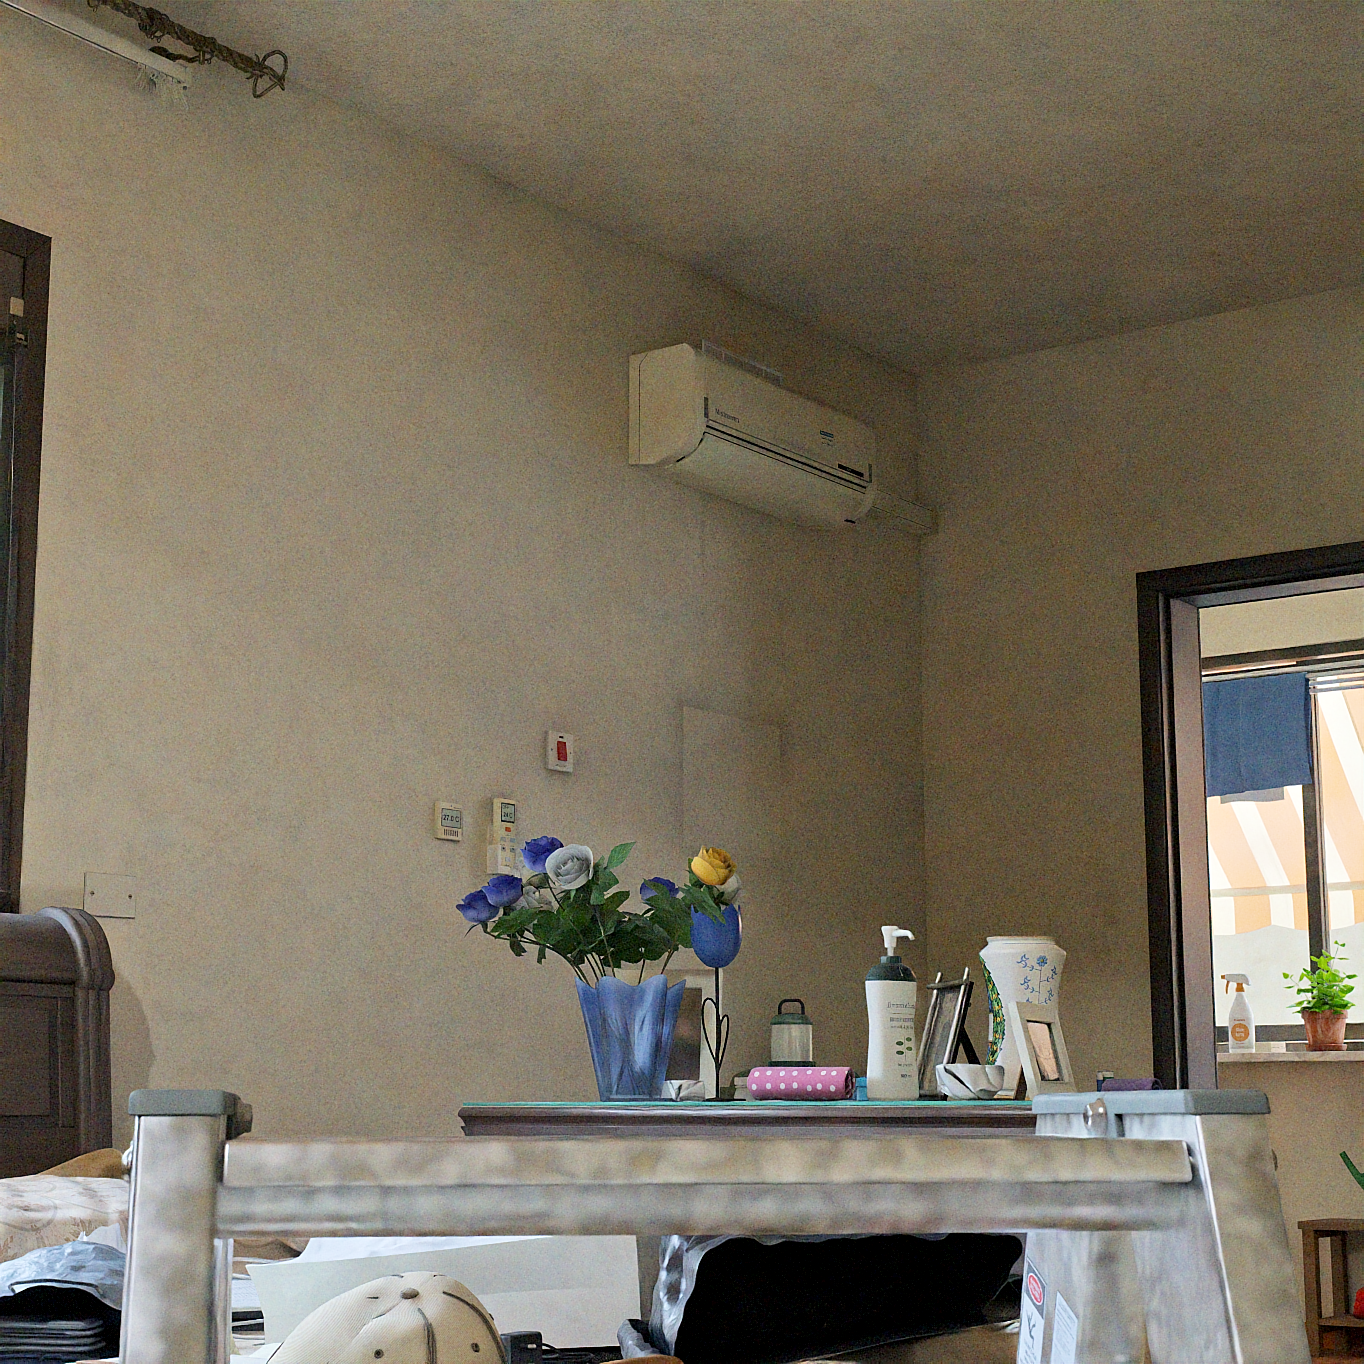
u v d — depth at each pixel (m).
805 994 6.035
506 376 5.327
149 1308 0.819
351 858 4.769
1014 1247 2.217
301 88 4.887
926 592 6.706
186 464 4.522
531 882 4.273
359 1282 2.638
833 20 4.606
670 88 4.912
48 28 4.361
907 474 6.730
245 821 4.548
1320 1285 7.661
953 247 5.816
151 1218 0.835
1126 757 6.272
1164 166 5.317
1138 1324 1.035
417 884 4.917
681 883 5.658
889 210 5.577
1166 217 5.621
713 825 5.789
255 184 4.750
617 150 5.229
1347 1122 7.959
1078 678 6.388
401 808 4.903
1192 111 5.025
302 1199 0.871
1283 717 7.445
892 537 6.626
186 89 4.524
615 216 5.614
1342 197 5.498
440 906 4.967
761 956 5.895
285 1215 0.872
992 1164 0.896
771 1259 2.580
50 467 4.257
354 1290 1.752
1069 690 6.399
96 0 4.300
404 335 5.064
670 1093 4.194
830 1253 2.589
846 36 4.674
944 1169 0.892
